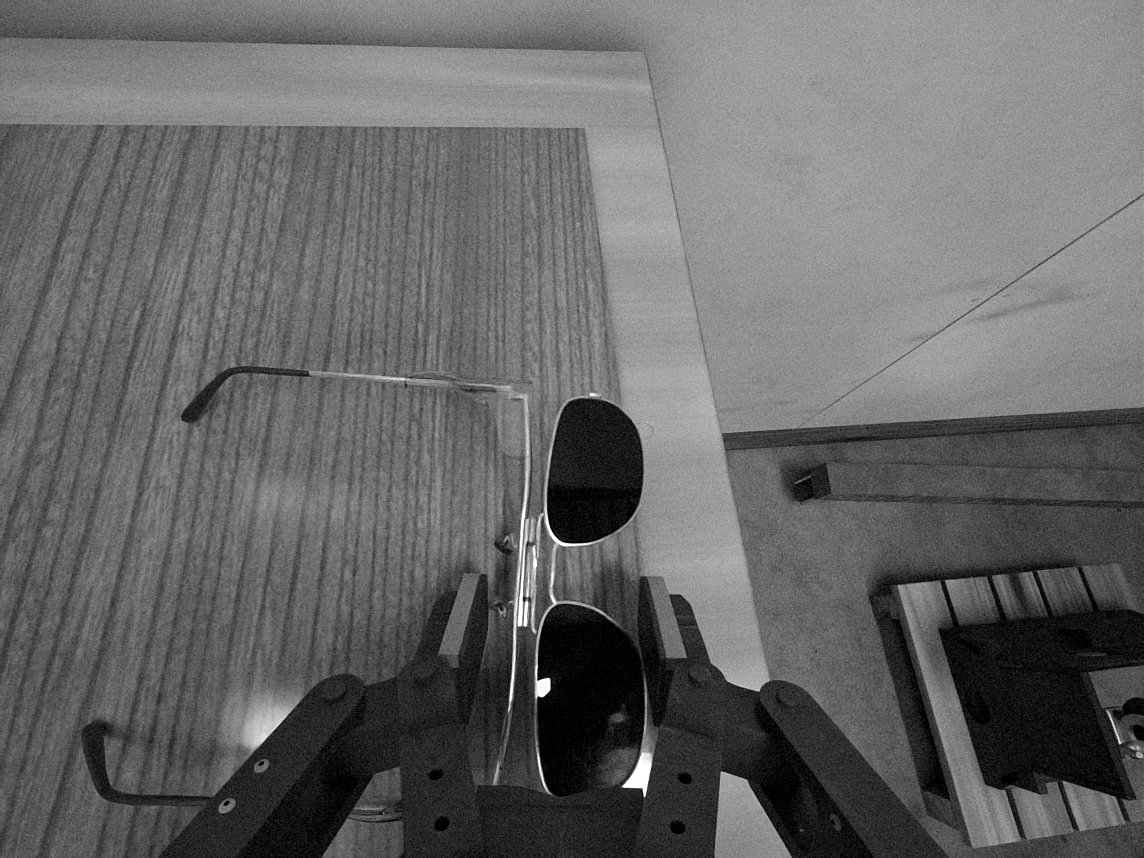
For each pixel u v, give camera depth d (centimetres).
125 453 19.3
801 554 112.2
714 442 21.8
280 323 21.6
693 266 51.2
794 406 93.2
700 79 32.8
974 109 36.9
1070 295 63.9
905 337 70.7
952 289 59.9
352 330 21.7
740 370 76.1
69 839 15.4
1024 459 124.6
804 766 10.3
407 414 20.7
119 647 17.2
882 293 59.3
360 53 27.4
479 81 27.5
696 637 14.3
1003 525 118.4
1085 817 91.0
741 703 12.3
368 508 19.4
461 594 15.3
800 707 11.6
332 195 23.9
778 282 55.3
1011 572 114.9
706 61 31.8
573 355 22.2
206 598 17.9
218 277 22.0
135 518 18.5
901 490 100.3
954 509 118.7
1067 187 45.4
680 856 8.2
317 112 25.8
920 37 31.6
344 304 22.1
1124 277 61.0
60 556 17.9
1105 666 75.4
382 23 28.1
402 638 18.0
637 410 22.0
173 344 20.8
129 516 18.6
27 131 23.6
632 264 24.4
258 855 9.0
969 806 90.0
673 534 20.3
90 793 15.8
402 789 9.2
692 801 9.0
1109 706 72.4
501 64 28.1
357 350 21.4
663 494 20.8
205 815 9.2
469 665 13.7
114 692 16.7
